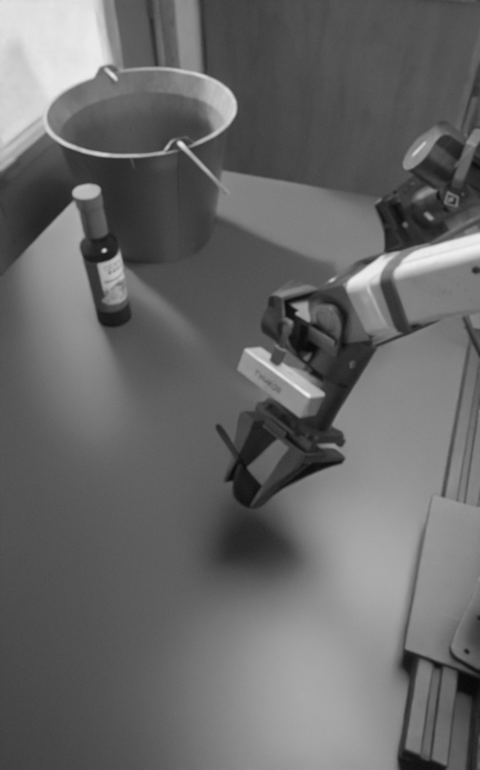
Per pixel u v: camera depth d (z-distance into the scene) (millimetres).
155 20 1714
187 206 1085
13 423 923
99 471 862
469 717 651
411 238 1034
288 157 2159
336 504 818
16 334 1050
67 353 1018
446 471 831
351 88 1923
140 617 726
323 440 660
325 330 599
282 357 601
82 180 1059
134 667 690
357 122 1989
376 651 695
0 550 787
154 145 1251
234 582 751
